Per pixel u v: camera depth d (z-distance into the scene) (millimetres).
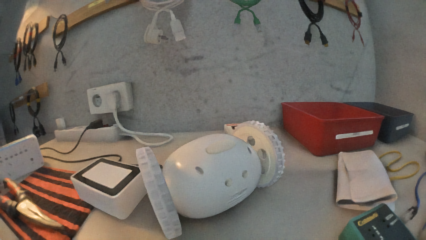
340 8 298
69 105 421
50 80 393
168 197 93
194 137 387
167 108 423
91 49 371
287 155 259
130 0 315
